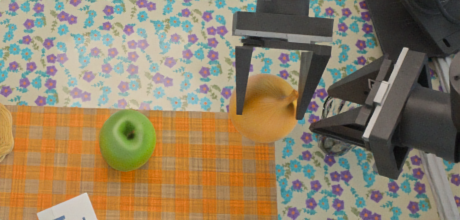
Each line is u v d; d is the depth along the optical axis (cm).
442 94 66.8
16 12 112.5
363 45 111.3
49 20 112.1
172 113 106.8
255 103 82.0
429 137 66.2
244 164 104.2
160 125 106.1
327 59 74.9
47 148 104.6
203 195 102.5
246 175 103.6
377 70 70.3
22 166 103.6
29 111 106.6
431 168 102.3
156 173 103.5
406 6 110.3
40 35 111.1
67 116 106.4
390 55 107.8
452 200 100.6
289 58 110.3
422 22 108.7
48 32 111.3
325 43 111.3
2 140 103.4
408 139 67.9
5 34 111.1
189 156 104.5
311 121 106.8
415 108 66.8
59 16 112.3
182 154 104.6
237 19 75.0
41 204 101.7
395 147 72.3
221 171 103.7
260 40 76.8
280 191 103.0
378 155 68.7
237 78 78.2
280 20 74.5
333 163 104.5
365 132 67.3
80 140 105.1
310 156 104.8
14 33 111.2
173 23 112.2
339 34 111.9
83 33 111.4
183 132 105.7
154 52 110.4
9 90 107.9
